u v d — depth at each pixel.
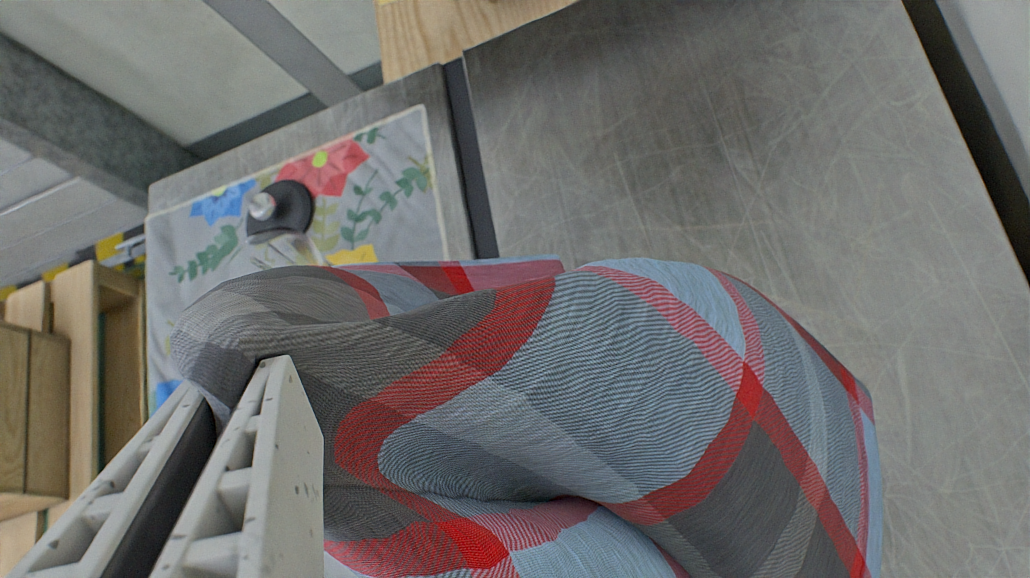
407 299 0.193
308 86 0.732
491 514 0.160
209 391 0.104
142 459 0.098
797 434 0.227
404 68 0.898
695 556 0.205
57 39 1.369
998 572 0.395
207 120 1.627
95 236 1.669
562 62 0.577
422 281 0.246
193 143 1.684
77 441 1.487
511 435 0.158
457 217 0.573
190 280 0.652
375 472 0.142
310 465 0.105
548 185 0.552
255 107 1.615
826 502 0.240
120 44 1.404
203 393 0.104
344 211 0.612
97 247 1.708
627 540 0.198
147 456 0.095
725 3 0.541
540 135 0.566
